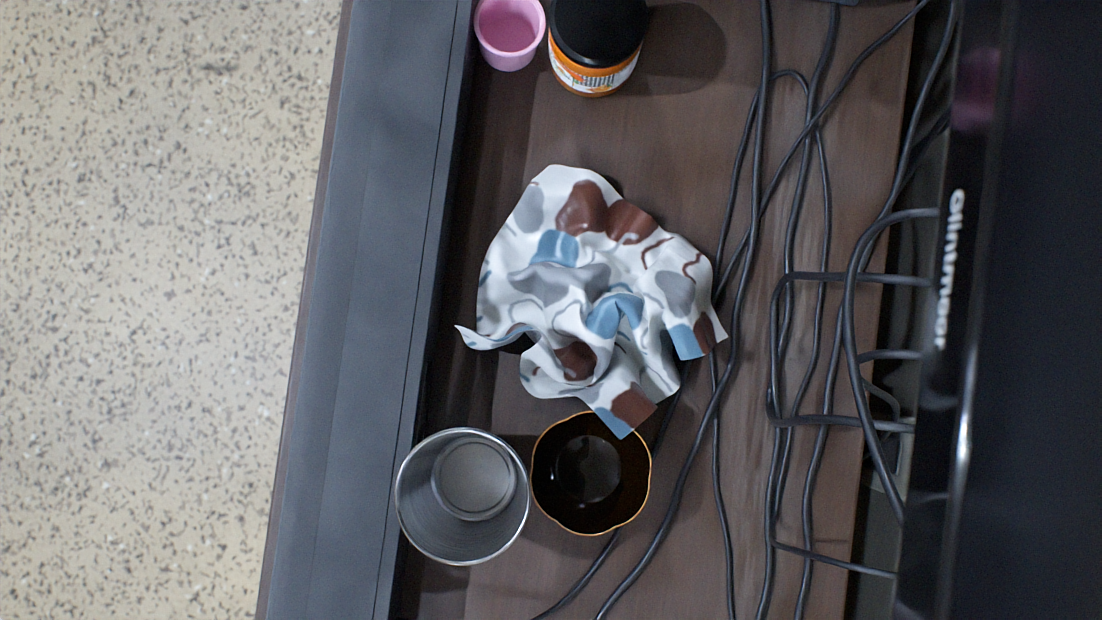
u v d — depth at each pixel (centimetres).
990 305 24.6
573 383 64.0
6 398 122.5
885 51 68.8
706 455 67.6
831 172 68.4
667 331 65.2
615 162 68.4
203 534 121.9
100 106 123.9
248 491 122.1
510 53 64.0
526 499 57.8
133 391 122.5
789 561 67.4
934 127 71.7
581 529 62.4
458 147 65.2
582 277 63.7
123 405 122.5
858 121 68.6
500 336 65.9
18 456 122.2
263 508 122.0
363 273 61.8
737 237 68.2
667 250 65.5
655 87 68.6
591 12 60.7
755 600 67.3
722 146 68.5
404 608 67.2
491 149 68.4
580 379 63.8
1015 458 22.3
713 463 67.3
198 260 123.2
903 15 68.9
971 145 26.5
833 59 68.7
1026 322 22.6
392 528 61.2
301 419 62.3
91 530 121.9
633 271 67.0
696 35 68.8
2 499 122.0
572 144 68.4
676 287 63.3
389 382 61.5
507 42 68.3
